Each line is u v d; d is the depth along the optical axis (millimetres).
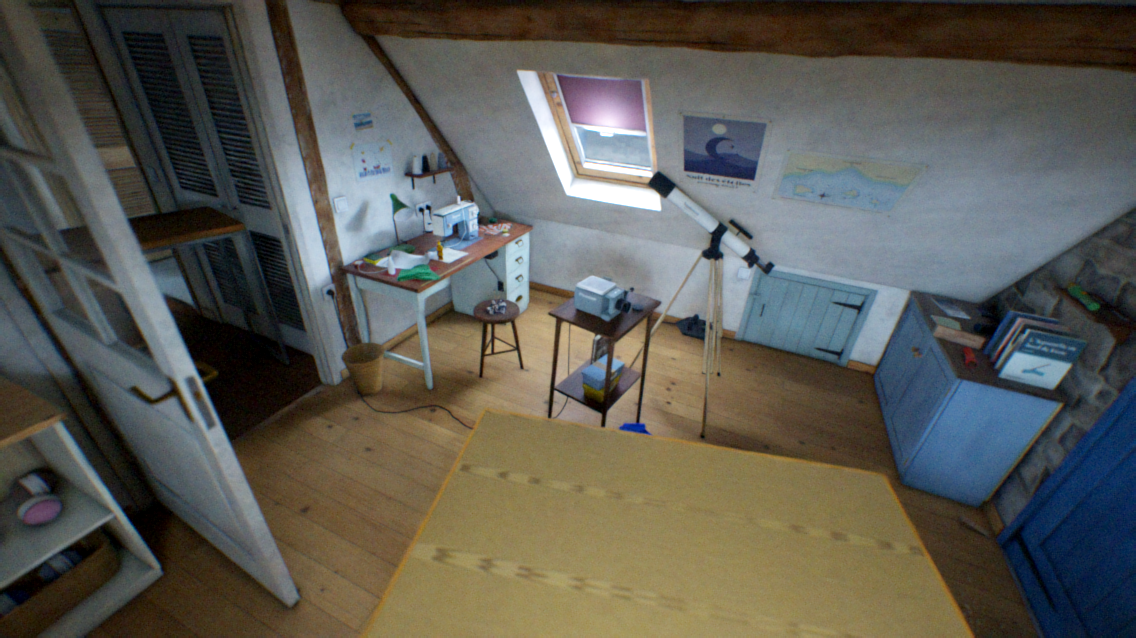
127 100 2672
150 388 1309
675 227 3257
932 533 2147
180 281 3949
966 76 1621
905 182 2159
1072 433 1881
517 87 2470
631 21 1785
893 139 1964
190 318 3429
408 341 3329
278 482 2181
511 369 3100
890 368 2913
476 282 3538
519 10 1929
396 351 3207
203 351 3072
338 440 2440
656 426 2685
